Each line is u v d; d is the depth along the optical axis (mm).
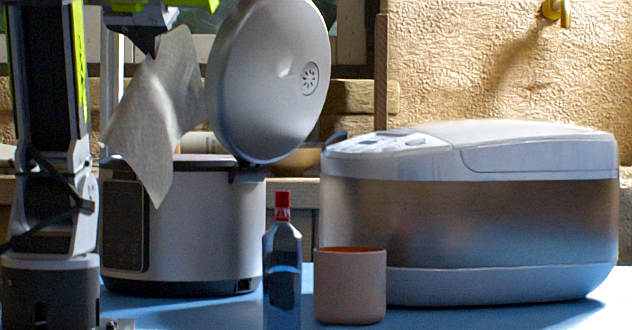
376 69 2621
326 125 3155
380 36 2618
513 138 1895
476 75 3145
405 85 3150
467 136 1901
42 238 1529
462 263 1874
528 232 1901
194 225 1978
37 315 1533
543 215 1908
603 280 1990
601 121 3133
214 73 1902
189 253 1978
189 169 1974
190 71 1918
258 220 2042
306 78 2012
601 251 1956
